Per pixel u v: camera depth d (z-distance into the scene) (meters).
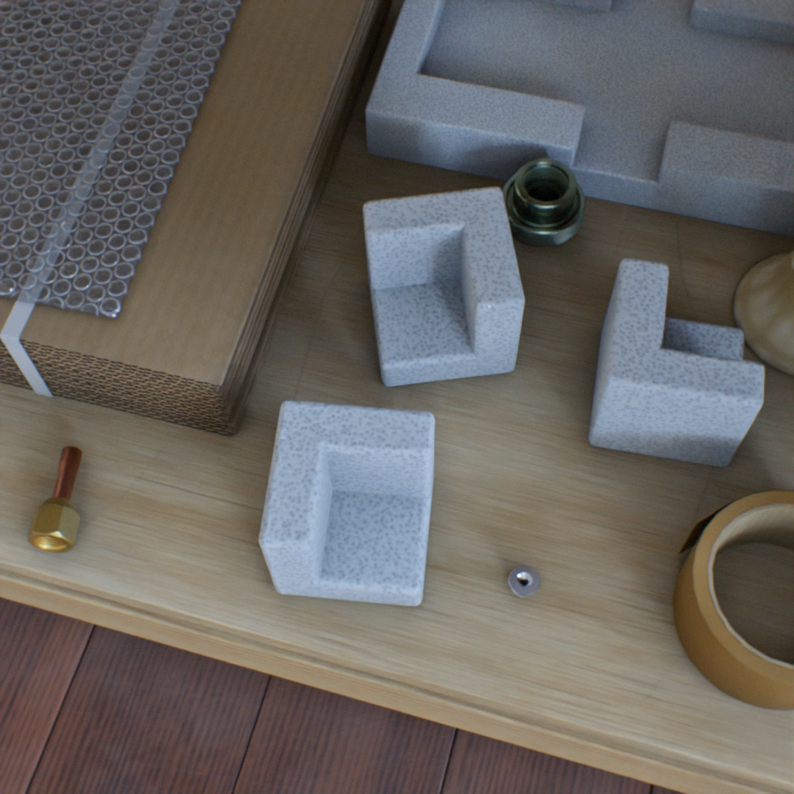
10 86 0.666
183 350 0.580
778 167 0.651
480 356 0.616
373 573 0.561
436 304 0.632
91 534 0.601
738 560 0.585
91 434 0.629
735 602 0.575
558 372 0.639
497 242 0.590
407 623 0.574
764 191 0.649
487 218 0.597
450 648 0.568
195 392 0.586
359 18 0.686
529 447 0.618
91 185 0.630
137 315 0.590
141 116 0.653
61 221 0.619
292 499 0.527
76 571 0.592
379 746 0.741
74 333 0.586
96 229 0.616
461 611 0.576
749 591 0.577
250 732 0.748
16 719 0.755
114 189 0.629
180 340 0.583
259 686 0.761
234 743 0.744
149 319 0.589
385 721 0.748
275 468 0.534
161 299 0.594
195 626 0.593
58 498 0.591
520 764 0.733
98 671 0.769
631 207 0.691
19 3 0.698
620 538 0.592
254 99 0.657
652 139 0.683
